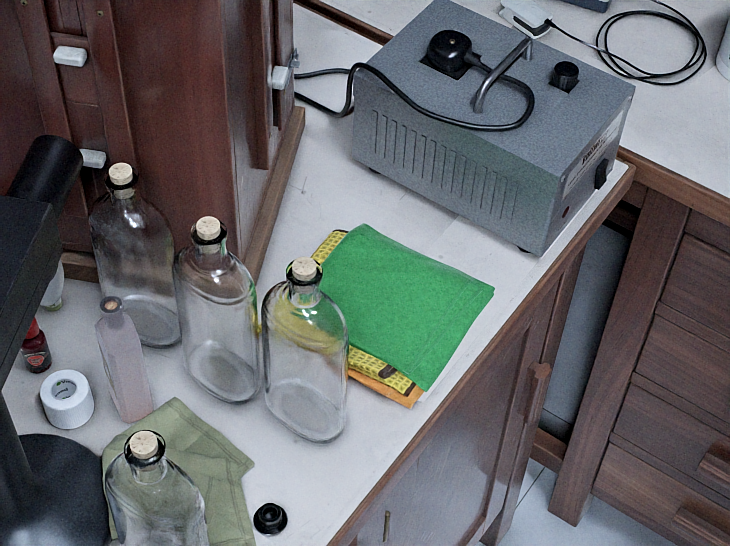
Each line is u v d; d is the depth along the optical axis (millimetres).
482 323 1206
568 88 1225
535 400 1546
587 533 2002
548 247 1241
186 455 1083
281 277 1234
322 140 1361
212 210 1118
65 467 1062
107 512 1044
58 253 957
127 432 1109
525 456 1796
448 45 1230
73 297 1209
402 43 1265
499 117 1199
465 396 1188
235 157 1076
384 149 1280
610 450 1806
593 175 1264
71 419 1101
